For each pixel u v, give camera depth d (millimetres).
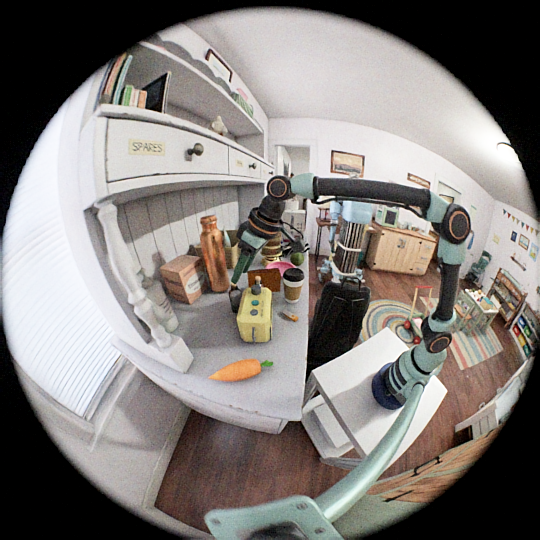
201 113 440
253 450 631
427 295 1890
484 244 1659
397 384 305
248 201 1158
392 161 1797
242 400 259
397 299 1863
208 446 615
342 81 645
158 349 255
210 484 367
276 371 319
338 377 456
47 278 132
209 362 330
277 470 508
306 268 712
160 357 277
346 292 668
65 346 174
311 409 775
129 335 272
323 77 651
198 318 450
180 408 726
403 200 167
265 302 371
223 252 505
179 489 260
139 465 226
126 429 297
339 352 817
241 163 468
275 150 2211
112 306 214
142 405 450
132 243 380
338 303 664
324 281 2267
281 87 926
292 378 303
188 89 230
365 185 183
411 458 326
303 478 445
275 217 273
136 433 339
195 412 817
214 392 268
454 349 977
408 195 158
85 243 137
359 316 669
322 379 456
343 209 1588
